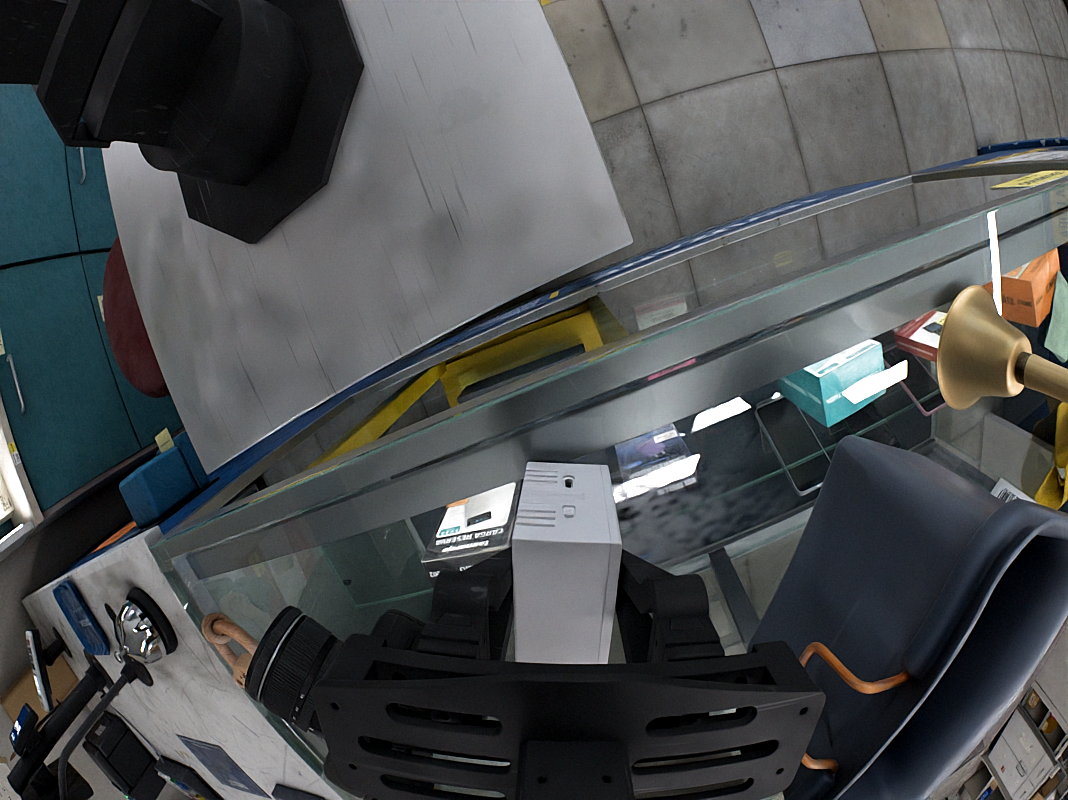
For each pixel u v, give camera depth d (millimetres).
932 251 184
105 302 510
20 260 461
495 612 166
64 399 598
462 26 226
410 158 254
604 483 204
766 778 91
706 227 1051
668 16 886
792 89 915
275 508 257
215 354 300
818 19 835
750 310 204
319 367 299
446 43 230
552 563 164
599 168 251
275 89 202
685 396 220
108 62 107
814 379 329
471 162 254
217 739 384
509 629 165
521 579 167
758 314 205
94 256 725
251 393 309
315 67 226
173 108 164
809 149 961
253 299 285
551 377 220
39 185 500
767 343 209
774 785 91
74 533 710
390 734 89
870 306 199
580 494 195
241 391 309
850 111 910
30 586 500
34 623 467
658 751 88
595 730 87
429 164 255
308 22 215
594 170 252
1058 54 590
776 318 205
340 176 258
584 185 255
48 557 592
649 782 90
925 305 195
